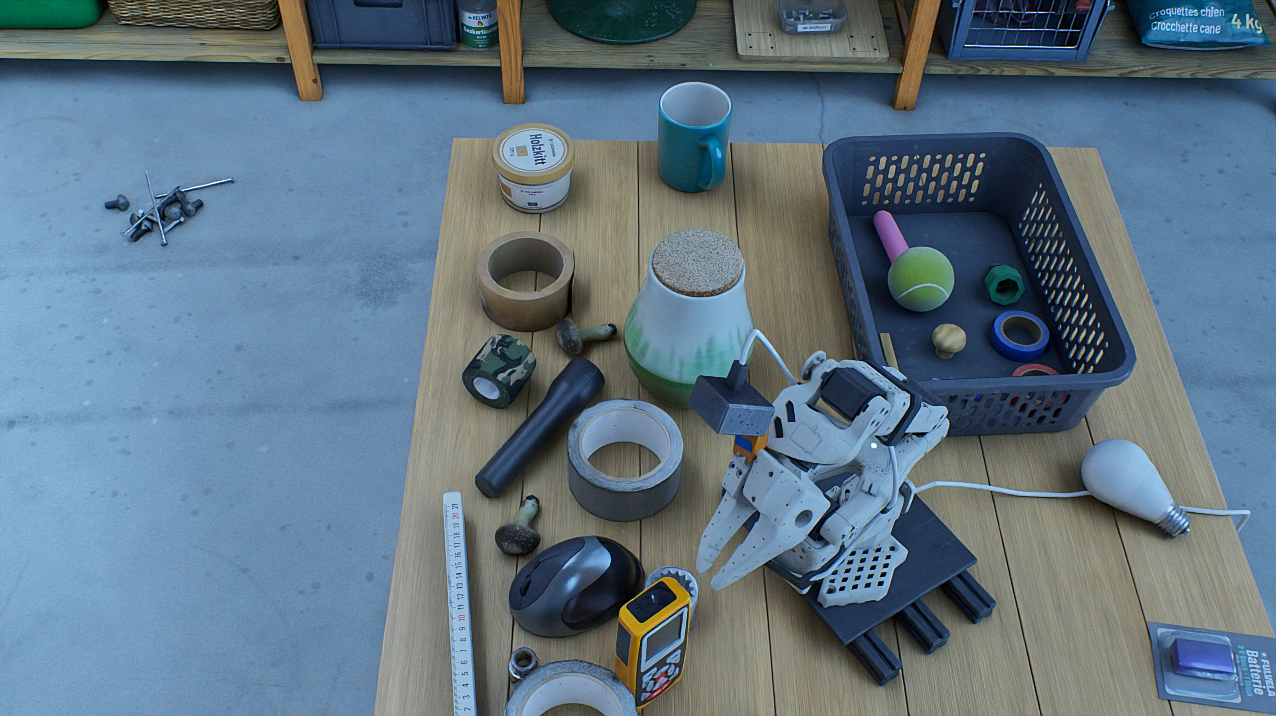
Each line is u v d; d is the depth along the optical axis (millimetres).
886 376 898
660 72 2794
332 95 2717
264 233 2439
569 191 1390
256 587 1939
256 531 2004
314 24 2581
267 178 2541
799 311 1281
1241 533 2041
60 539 1987
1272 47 2708
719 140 1343
